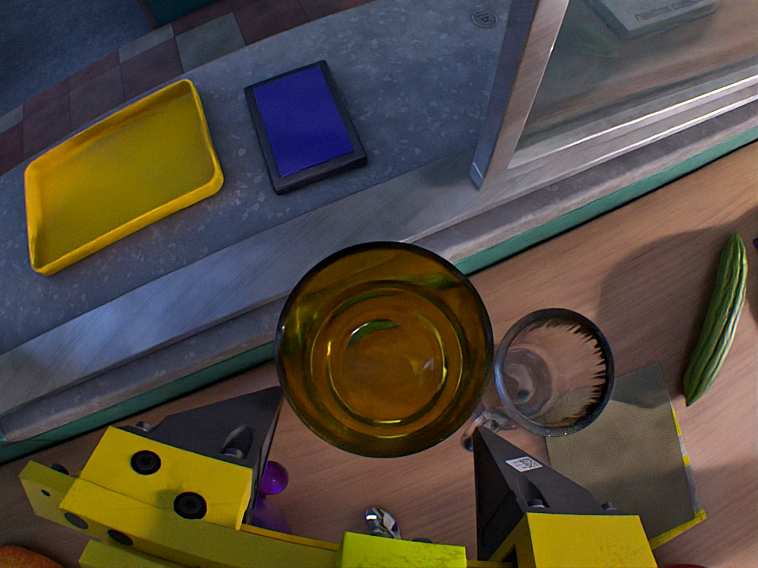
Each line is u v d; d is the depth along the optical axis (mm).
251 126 394
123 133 398
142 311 337
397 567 90
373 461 386
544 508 129
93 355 329
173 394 400
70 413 330
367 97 397
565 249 433
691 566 291
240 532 99
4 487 382
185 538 93
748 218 433
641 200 444
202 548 92
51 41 1742
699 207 439
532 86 237
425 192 355
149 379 335
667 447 370
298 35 423
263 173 379
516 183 354
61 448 395
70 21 1772
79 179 387
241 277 342
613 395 388
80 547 364
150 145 391
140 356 335
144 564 85
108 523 89
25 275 365
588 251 431
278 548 98
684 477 359
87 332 334
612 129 340
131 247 366
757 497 348
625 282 420
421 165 375
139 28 1703
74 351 330
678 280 418
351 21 425
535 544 113
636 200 445
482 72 400
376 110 392
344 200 356
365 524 370
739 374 385
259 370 413
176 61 1623
